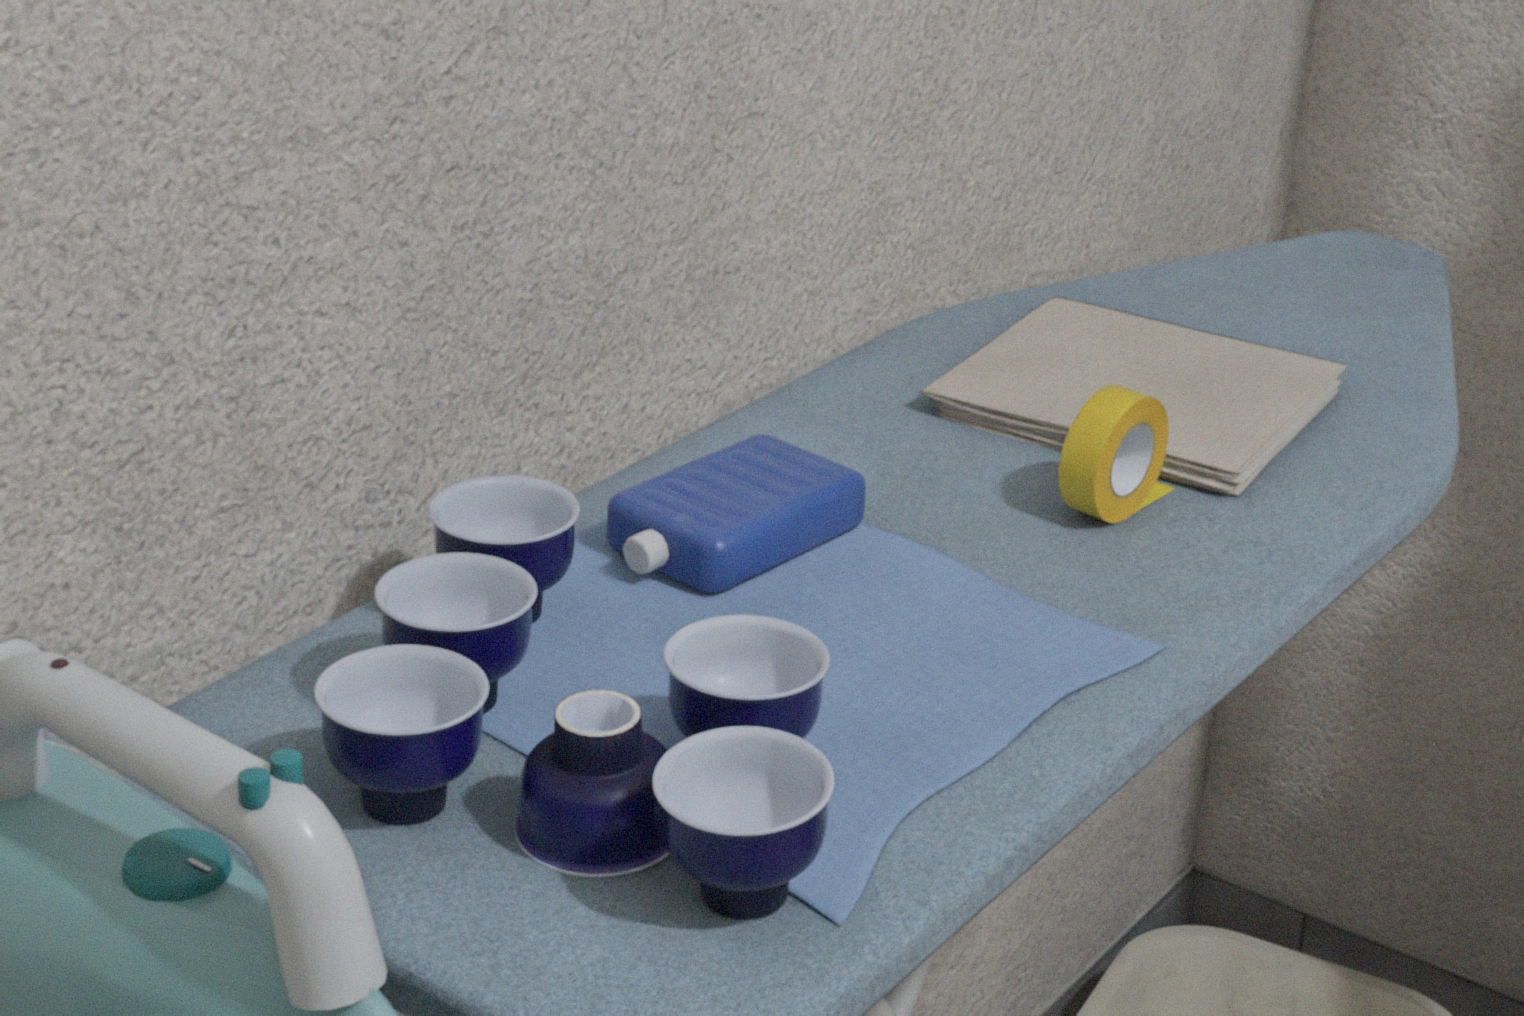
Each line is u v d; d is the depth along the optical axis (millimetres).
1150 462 1404
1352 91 2140
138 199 1103
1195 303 1709
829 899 1058
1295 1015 2266
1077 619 1292
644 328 1453
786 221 1545
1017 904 2180
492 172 1298
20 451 1090
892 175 1634
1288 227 2220
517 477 1277
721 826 1061
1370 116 2138
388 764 1063
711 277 1495
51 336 1085
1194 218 2055
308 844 896
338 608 1300
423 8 1218
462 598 1204
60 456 1110
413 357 1290
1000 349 1575
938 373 1579
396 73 1216
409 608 1193
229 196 1148
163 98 1098
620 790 1062
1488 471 2186
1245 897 2490
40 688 956
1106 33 1825
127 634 1178
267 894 908
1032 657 1253
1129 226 1956
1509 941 2337
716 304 1508
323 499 1265
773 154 1510
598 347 1421
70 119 1058
